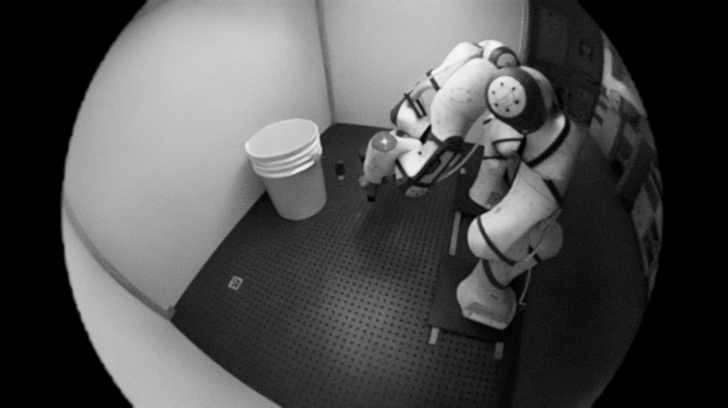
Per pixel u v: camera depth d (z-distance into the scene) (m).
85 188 0.354
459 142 0.505
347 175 1.282
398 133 1.578
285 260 0.927
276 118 1.170
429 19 1.019
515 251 0.457
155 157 0.613
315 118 1.522
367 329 0.722
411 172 0.632
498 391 0.528
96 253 0.403
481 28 0.943
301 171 0.896
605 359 0.839
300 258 0.931
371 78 1.412
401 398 0.561
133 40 0.334
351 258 0.923
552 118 0.311
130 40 0.319
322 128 1.641
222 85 0.793
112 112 0.394
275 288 0.840
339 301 0.797
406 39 1.152
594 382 0.749
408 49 1.193
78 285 0.151
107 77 0.306
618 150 2.279
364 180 0.830
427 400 0.548
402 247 0.939
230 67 0.794
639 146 1.353
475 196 1.044
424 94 1.364
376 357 0.656
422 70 1.257
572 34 1.184
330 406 0.553
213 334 0.704
